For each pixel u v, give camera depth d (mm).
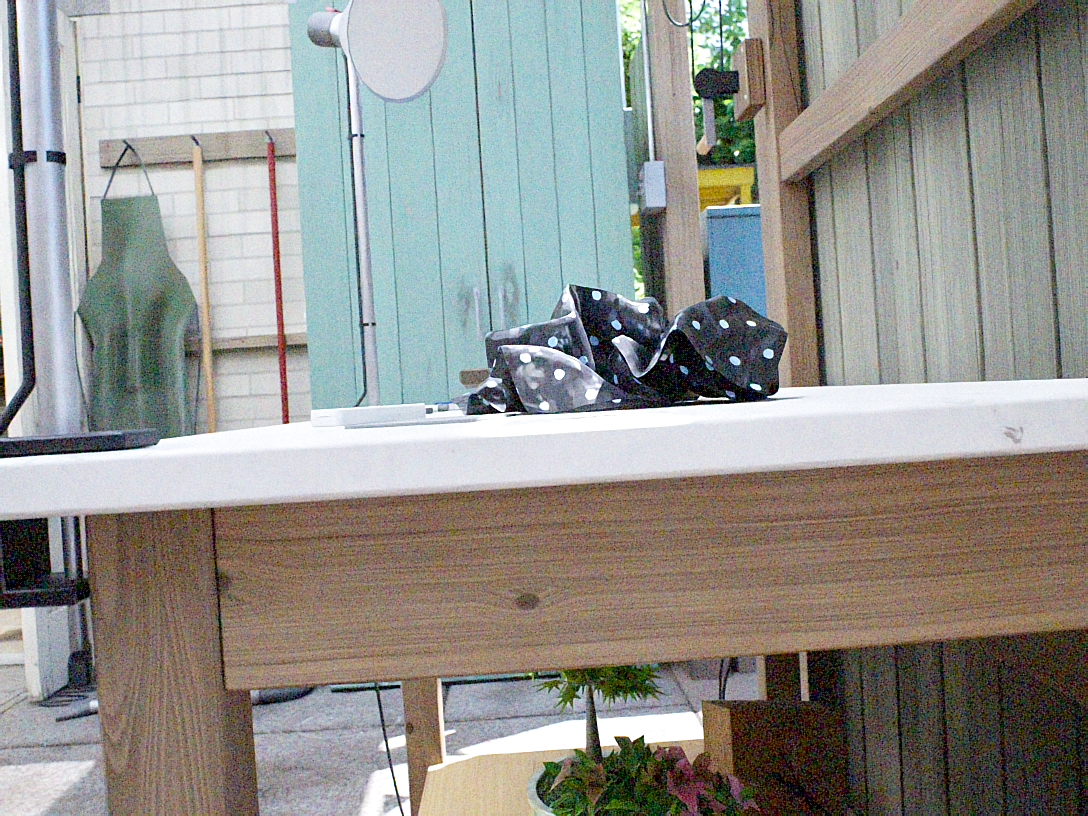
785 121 1466
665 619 420
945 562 423
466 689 2764
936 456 389
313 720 2564
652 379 675
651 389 610
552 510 418
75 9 3335
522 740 2324
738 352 614
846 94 1169
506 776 1341
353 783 2116
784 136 1435
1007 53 885
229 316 3357
